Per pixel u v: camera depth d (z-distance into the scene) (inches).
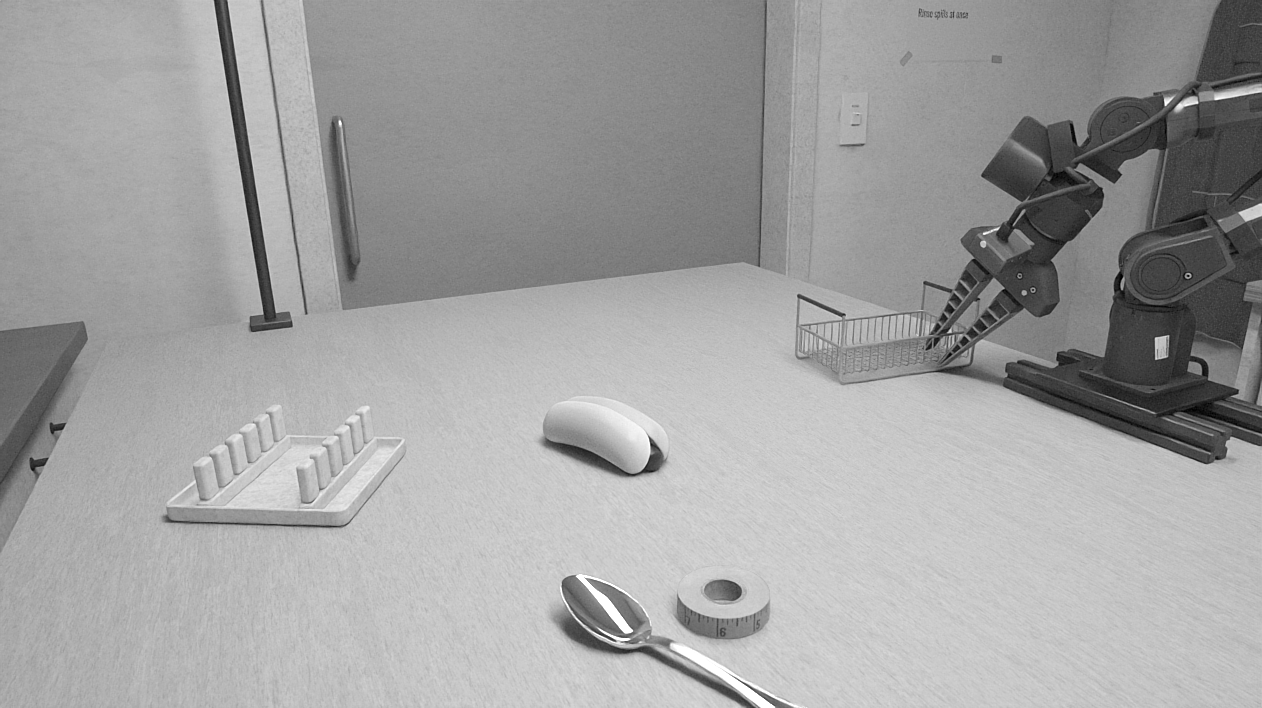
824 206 74.61
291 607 22.26
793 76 69.28
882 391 37.19
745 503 27.43
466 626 21.36
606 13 65.79
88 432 34.31
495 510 27.30
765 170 75.03
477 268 67.19
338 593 22.87
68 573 23.98
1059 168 31.52
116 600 22.65
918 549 24.47
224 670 19.81
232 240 54.71
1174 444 30.34
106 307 52.61
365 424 30.67
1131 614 21.19
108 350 45.67
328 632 21.19
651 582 23.13
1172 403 31.27
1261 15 68.68
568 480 29.31
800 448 31.51
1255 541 24.37
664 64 69.11
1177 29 77.55
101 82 49.13
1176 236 30.60
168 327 54.51
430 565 24.17
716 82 71.61
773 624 21.20
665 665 19.77
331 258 57.26
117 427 34.79
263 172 54.36
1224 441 29.39
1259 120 28.82
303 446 32.00
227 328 49.55
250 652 20.45
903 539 25.03
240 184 53.97
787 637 20.68
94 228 51.10
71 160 49.58
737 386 38.18
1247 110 28.79
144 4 48.95
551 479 29.41
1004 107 80.57
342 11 57.71
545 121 66.16
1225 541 24.42
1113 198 86.31
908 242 80.11
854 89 72.45
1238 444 30.95
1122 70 83.19
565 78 65.87
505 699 18.74
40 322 51.25
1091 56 83.74
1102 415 32.92
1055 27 80.52
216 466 27.35
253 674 19.66
